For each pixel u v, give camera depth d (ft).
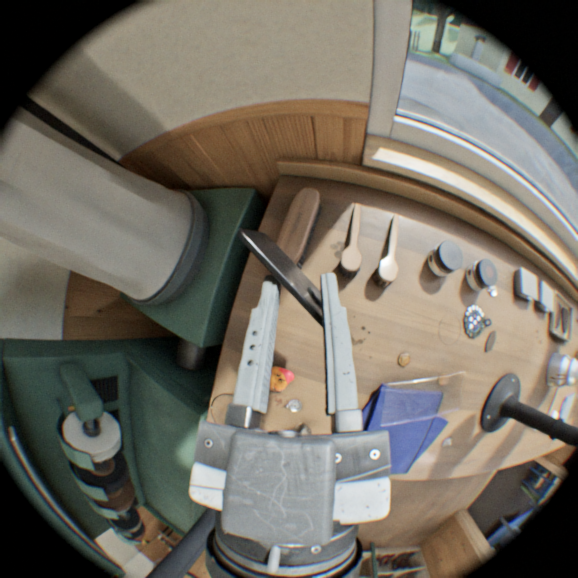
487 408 0.598
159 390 1.519
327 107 0.603
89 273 0.815
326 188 1.089
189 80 0.450
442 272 0.791
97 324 1.481
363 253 0.984
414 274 0.901
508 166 0.414
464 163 0.632
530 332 0.575
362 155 0.898
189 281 1.349
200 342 1.284
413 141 0.720
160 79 0.385
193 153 1.169
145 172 1.464
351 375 0.262
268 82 0.508
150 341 2.246
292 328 1.015
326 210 1.067
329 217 1.056
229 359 1.072
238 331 1.082
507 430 0.490
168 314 1.391
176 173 1.500
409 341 0.862
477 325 0.745
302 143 0.940
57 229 0.376
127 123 0.671
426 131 0.598
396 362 0.863
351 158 0.950
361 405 0.869
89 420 0.678
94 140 0.712
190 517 1.204
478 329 0.740
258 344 0.320
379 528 2.294
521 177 0.383
